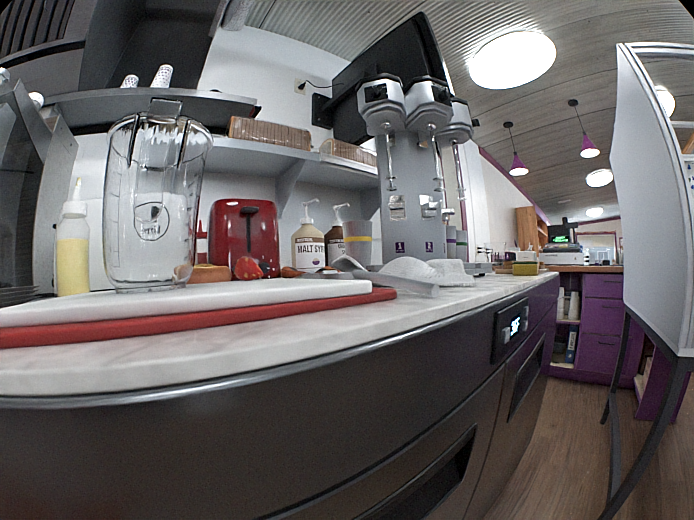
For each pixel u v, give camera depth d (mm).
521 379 434
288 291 155
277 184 1048
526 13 572
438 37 987
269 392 91
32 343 52
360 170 938
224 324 126
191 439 71
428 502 208
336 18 870
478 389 230
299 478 99
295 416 98
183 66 687
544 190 3710
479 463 282
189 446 70
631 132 325
